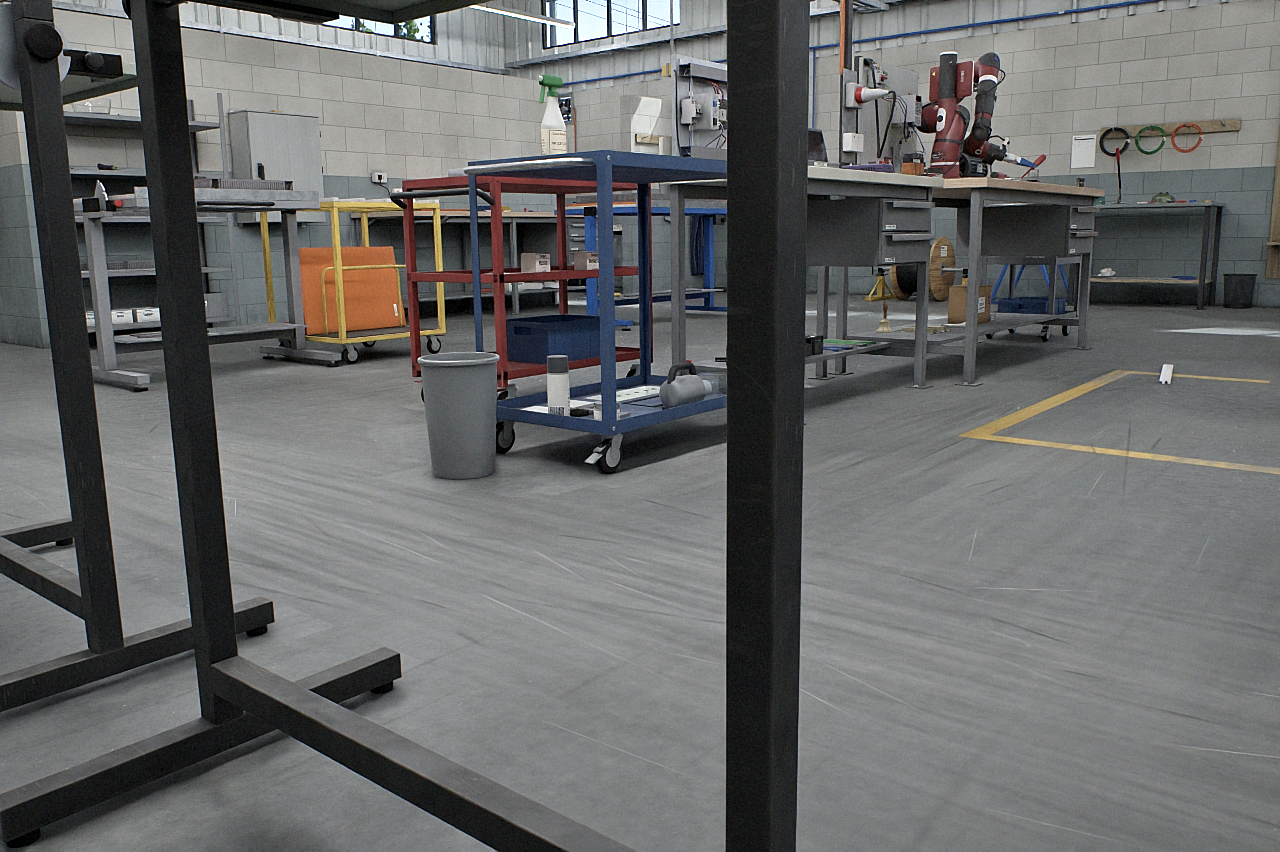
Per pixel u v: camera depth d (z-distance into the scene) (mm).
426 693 1494
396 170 8611
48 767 1291
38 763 1301
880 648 1633
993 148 4967
